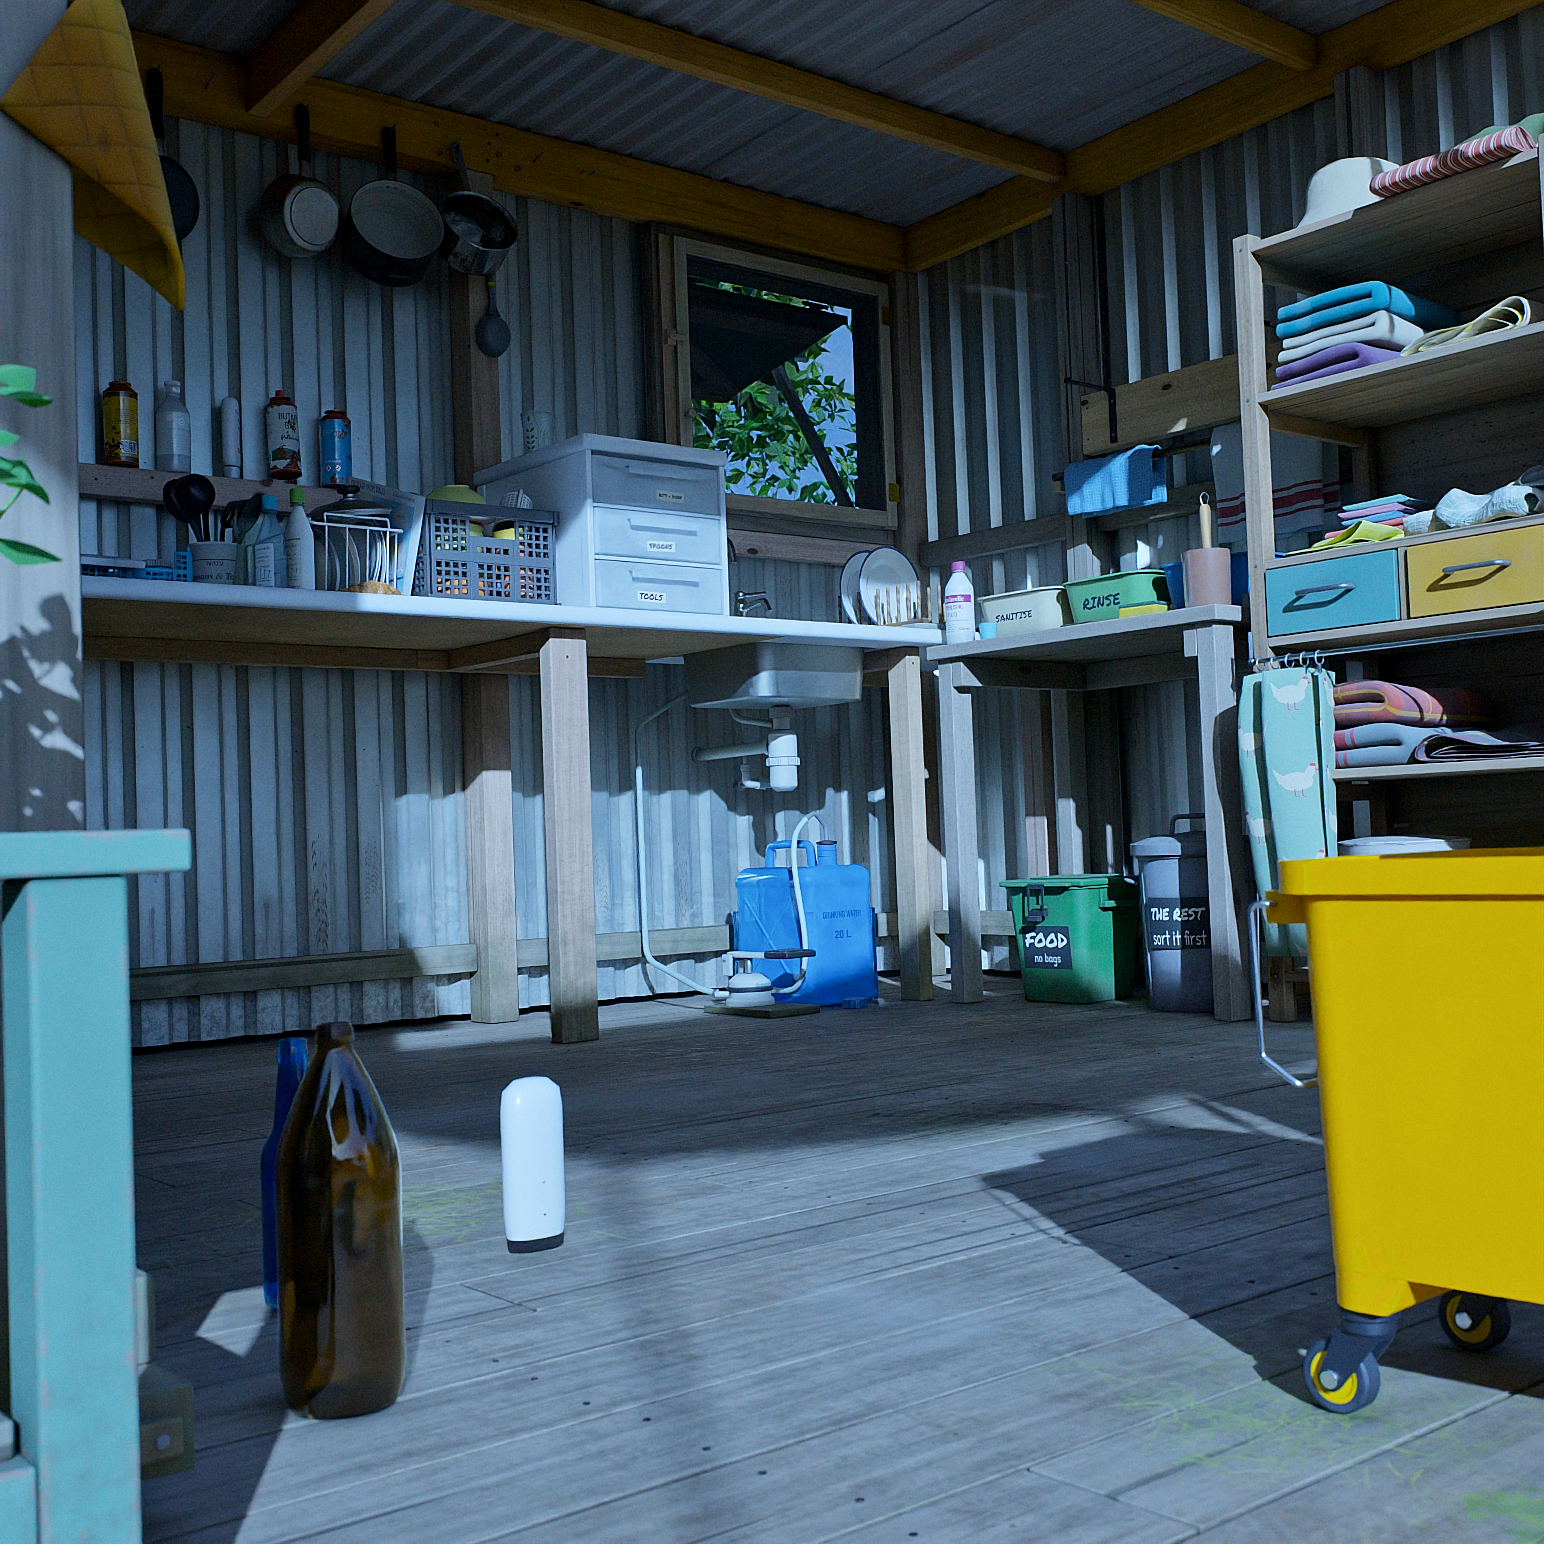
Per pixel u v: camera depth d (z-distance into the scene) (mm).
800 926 4249
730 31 3899
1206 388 4253
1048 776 4635
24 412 1188
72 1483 796
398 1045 3750
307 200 3891
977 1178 2084
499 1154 2368
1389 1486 1079
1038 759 4634
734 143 4496
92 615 3280
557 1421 1261
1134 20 3967
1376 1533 1009
